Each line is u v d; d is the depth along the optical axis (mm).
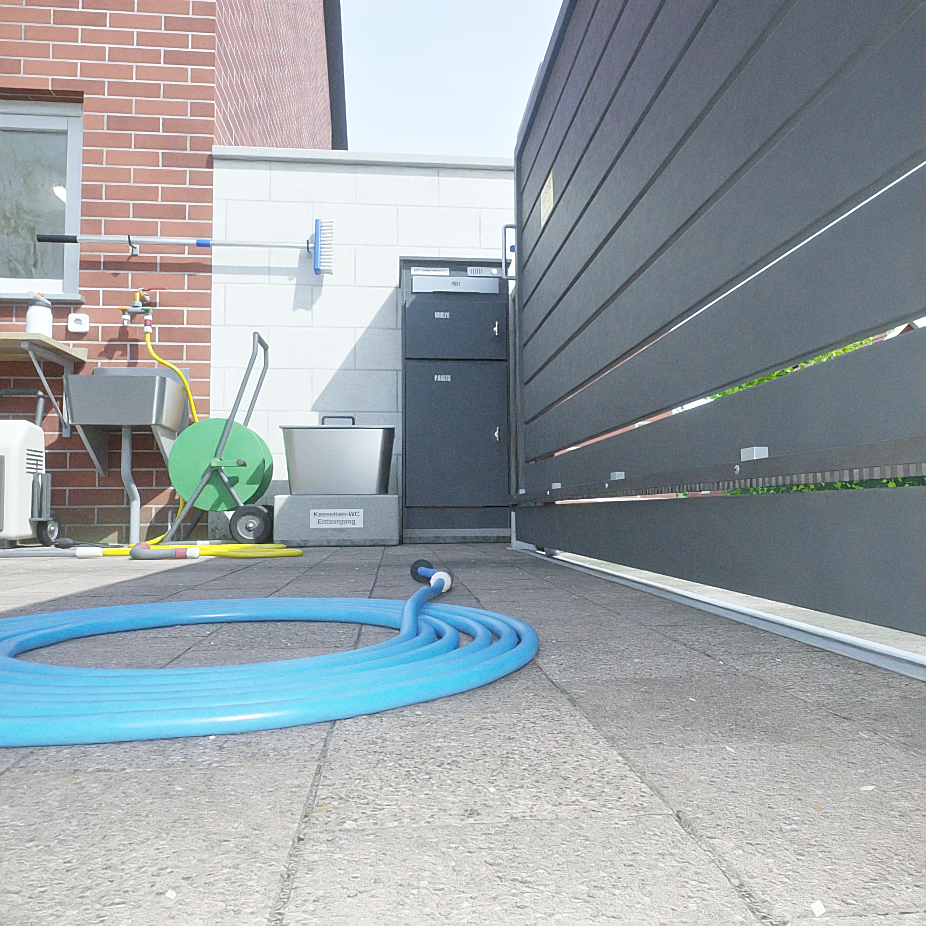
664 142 1111
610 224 1390
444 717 459
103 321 3227
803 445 734
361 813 313
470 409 2982
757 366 826
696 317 994
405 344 2976
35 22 3282
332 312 3330
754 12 832
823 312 699
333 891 249
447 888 250
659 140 1132
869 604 596
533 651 617
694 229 1000
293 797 331
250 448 2856
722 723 441
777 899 241
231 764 376
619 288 1339
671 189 1083
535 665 611
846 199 664
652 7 1161
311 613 861
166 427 3007
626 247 1294
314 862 270
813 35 715
